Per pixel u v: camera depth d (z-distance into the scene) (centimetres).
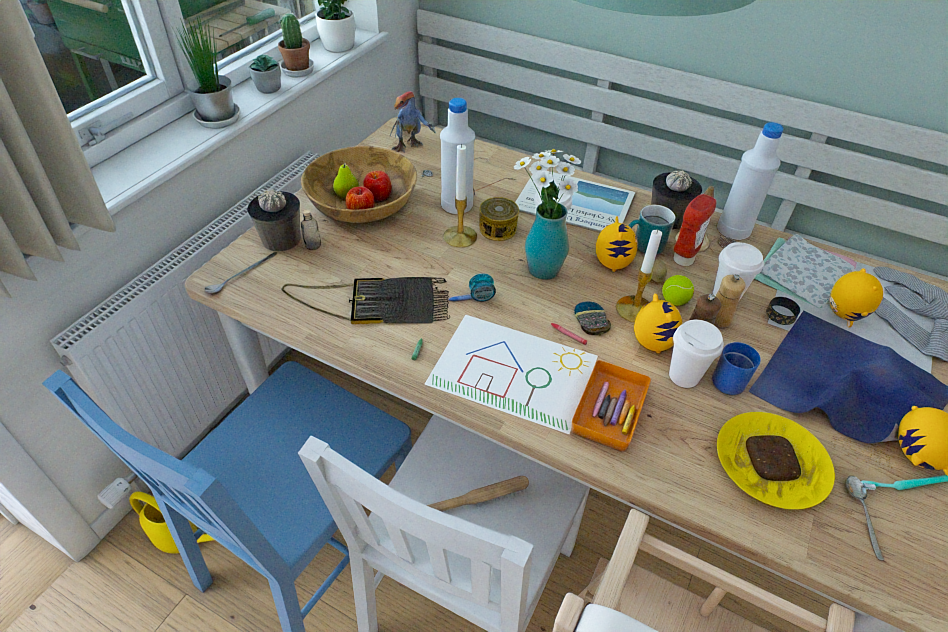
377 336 136.4
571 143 232.8
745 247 140.2
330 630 165.3
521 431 120.4
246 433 152.5
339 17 199.3
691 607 117.3
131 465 129.9
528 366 131.4
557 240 141.3
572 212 167.0
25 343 140.3
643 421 122.6
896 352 135.5
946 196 178.9
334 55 200.3
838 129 181.5
